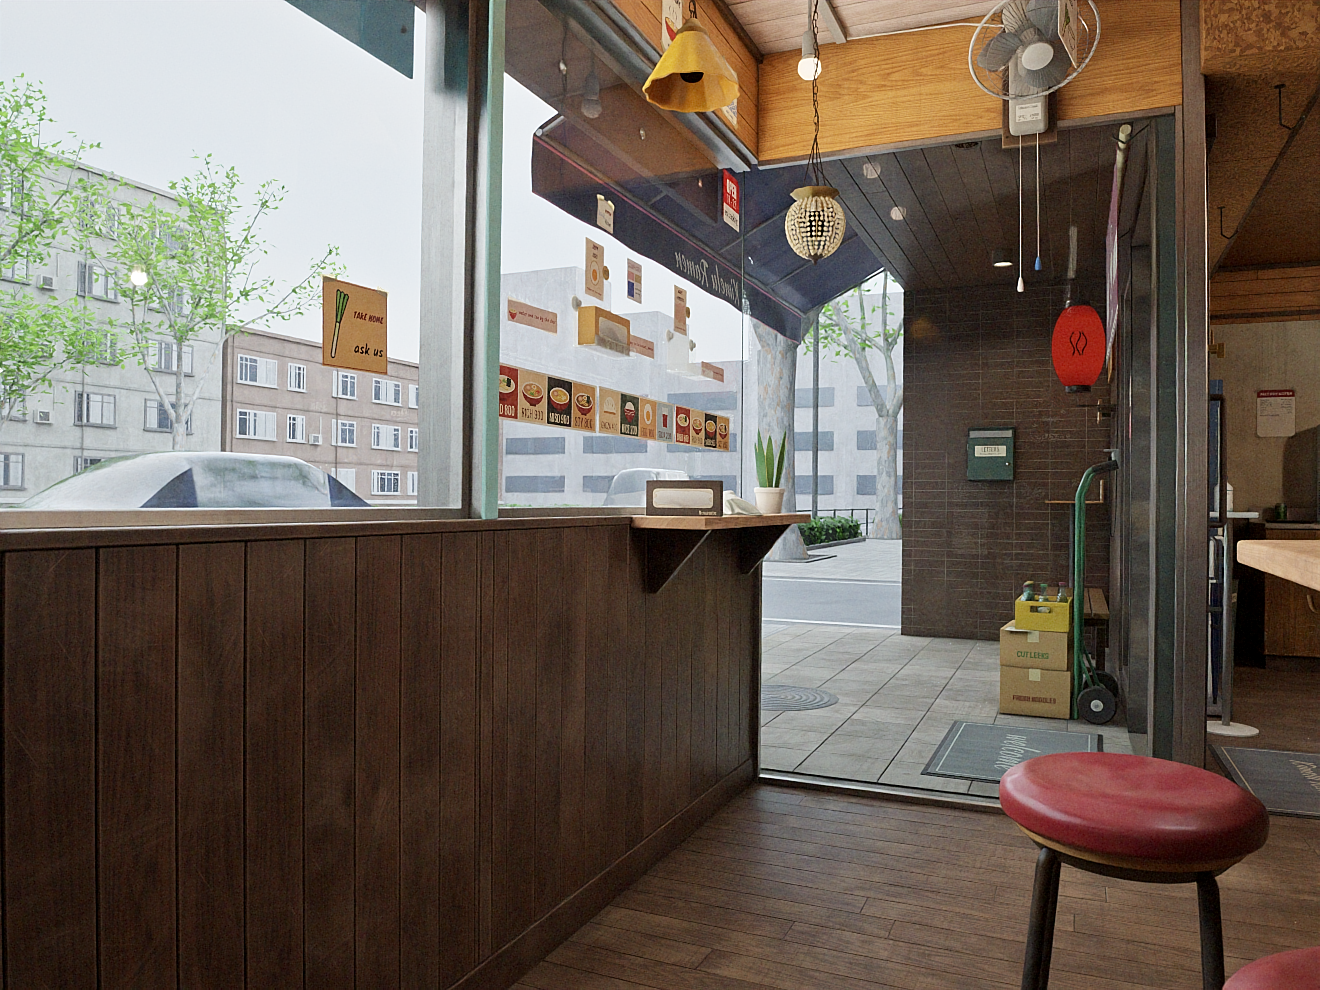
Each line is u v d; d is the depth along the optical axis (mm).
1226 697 3912
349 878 1408
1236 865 2428
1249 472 5855
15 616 954
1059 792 1108
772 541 3005
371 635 1453
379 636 1470
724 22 2888
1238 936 2021
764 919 2120
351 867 1412
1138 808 1048
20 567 959
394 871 1503
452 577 1643
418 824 1558
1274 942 1989
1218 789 1114
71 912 1007
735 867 2426
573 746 2043
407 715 1532
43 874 979
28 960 962
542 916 1924
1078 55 2565
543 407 2028
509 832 1812
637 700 2341
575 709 2051
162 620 1114
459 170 1727
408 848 1534
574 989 1803
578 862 2066
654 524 2264
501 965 1775
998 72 2628
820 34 3039
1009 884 2318
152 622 1102
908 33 2987
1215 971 1024
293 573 1306
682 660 2606
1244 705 4401
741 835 2662
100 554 1041
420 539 1562
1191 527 2642
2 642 943
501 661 1785
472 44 1731
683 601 2610
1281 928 2056
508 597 1808
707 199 3203
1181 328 2663
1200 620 2630
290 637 1301
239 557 1220
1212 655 4257
